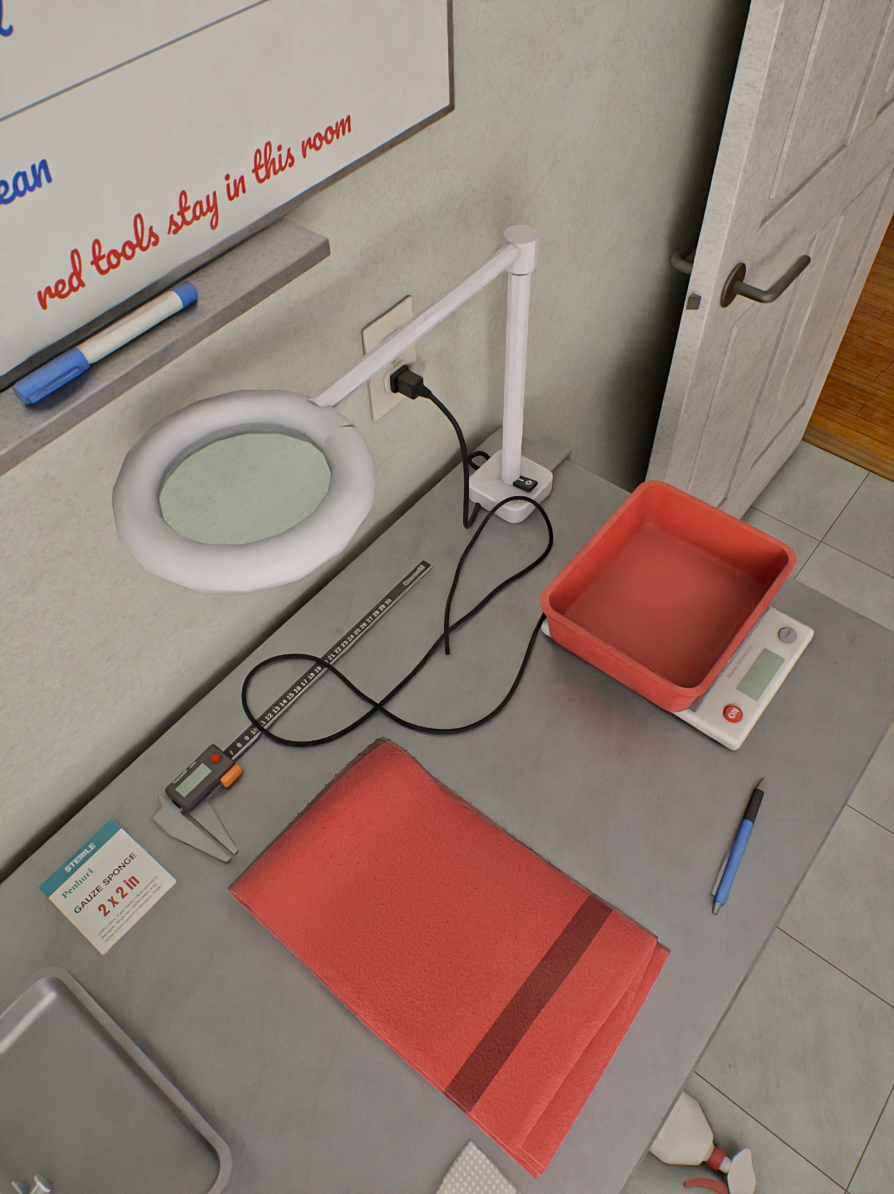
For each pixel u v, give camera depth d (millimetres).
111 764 850
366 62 641
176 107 539
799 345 1719
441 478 1097
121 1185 631
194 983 717
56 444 610
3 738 714
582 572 885
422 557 981
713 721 828
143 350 563
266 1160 642
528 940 711
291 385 779
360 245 757
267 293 615
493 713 856
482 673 889
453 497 1034
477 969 699
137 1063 656
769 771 817
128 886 763
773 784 809
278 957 728
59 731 765
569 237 1045
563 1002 681
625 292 1259
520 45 791
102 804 813
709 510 902
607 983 688
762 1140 1397
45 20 453
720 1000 700
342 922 722
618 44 918
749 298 1161
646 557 938
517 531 1001
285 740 842
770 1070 1456
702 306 1152
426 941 713
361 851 756
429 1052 662
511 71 800
